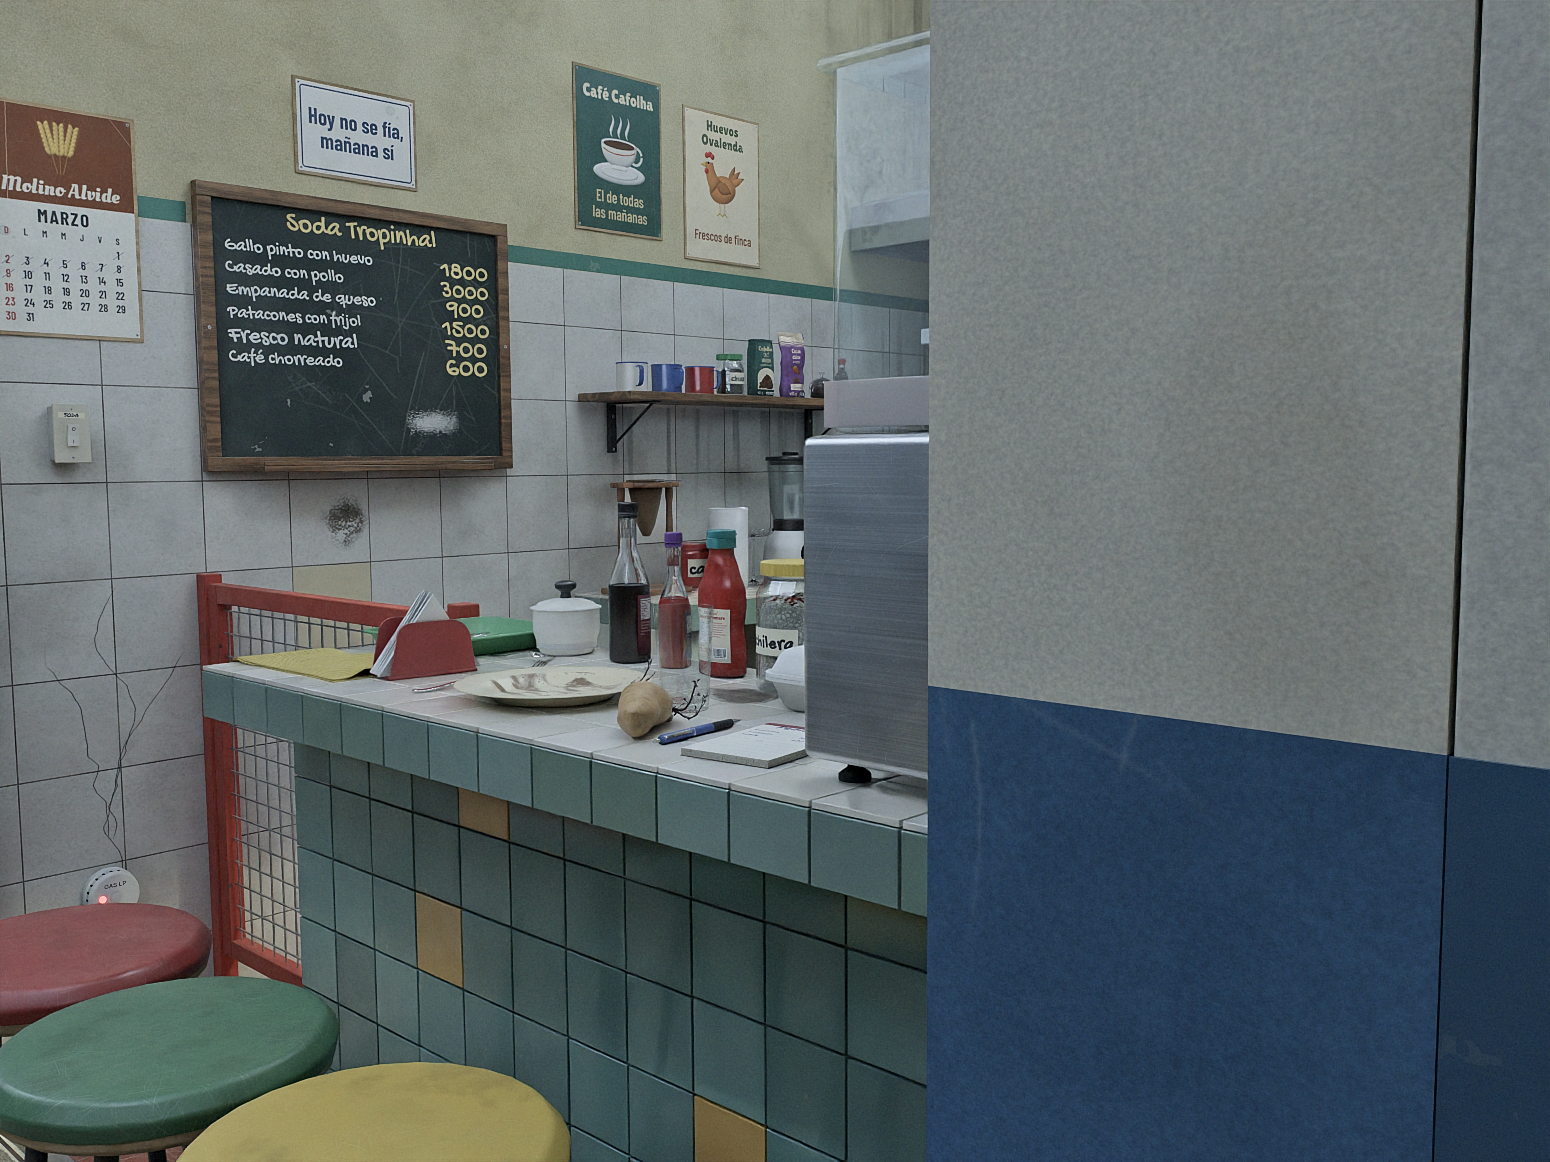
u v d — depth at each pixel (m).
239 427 3.005
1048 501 0.773
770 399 3.926
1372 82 0.638
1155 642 0.734
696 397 3.713
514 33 3.497
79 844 2.829
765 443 4.259
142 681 2.904
